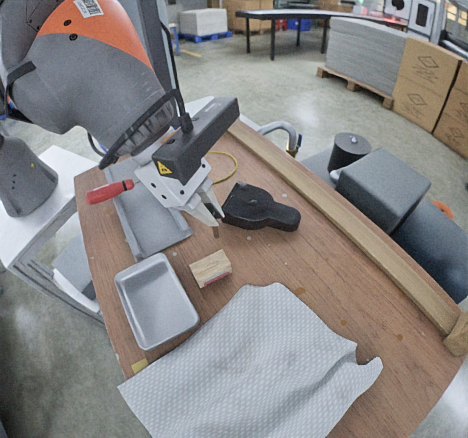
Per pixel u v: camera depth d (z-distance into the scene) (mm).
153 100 237
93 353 947
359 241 366
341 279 338
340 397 209
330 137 1961
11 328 987
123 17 195
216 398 226
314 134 1997
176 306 327
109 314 321
